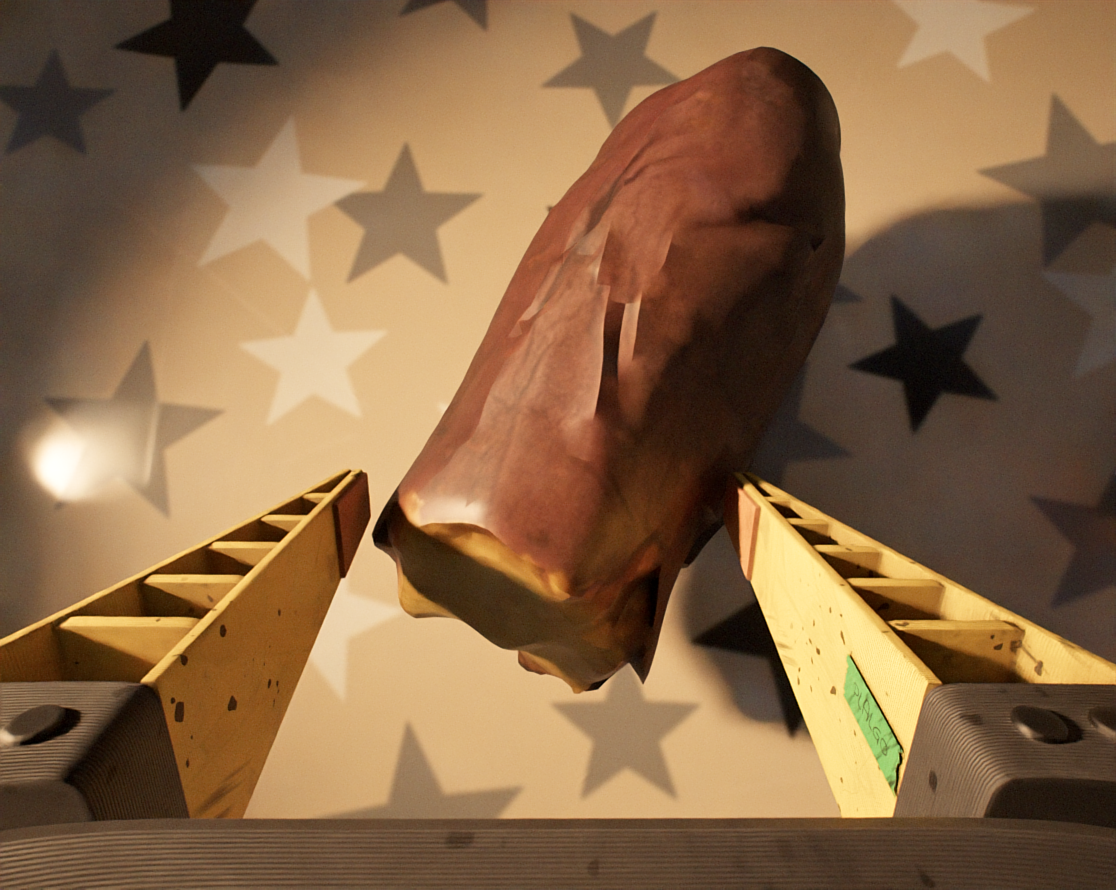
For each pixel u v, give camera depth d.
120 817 0.065
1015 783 0.061
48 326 0.232
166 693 0.072
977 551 0.204
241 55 0.249
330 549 0.125
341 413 0.221
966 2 0.240
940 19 0.239
